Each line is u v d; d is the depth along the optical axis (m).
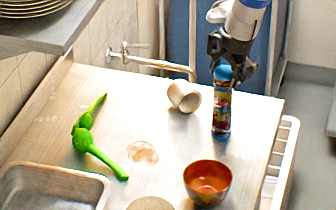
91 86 2.103
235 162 1.839
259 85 3.046
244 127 1.946
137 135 1.928
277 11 3.014
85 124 1.903
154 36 3.137
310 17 3.381
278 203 2.492
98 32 2.443
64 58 2.121
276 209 2.470
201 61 3.063
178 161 1.845
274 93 3.271
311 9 3.359
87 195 1.737
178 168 1.825
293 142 2.739
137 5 2.800
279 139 2.766
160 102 2.038
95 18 2.396
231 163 1.836
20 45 1.448
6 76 1.851
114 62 2.652
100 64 2.511
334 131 3.038
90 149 1.838
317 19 3.376
